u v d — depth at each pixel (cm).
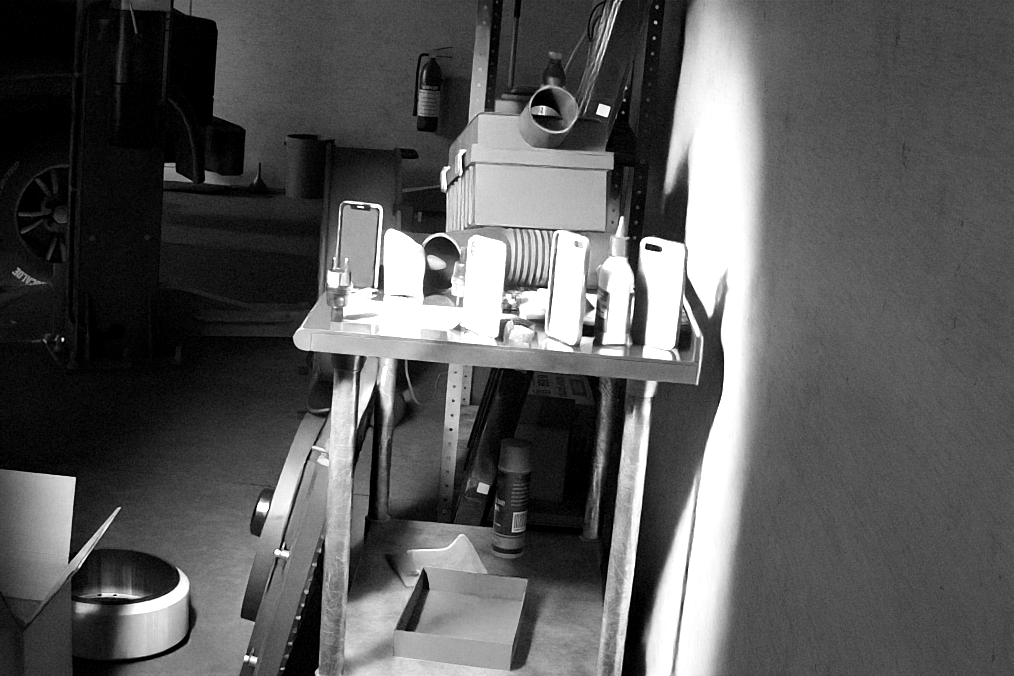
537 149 266.0
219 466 429.3
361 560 293.3
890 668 115.2
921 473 112.9
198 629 322.5
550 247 263.0
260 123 946.1
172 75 598.6
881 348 129.6
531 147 267.0
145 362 523.6
